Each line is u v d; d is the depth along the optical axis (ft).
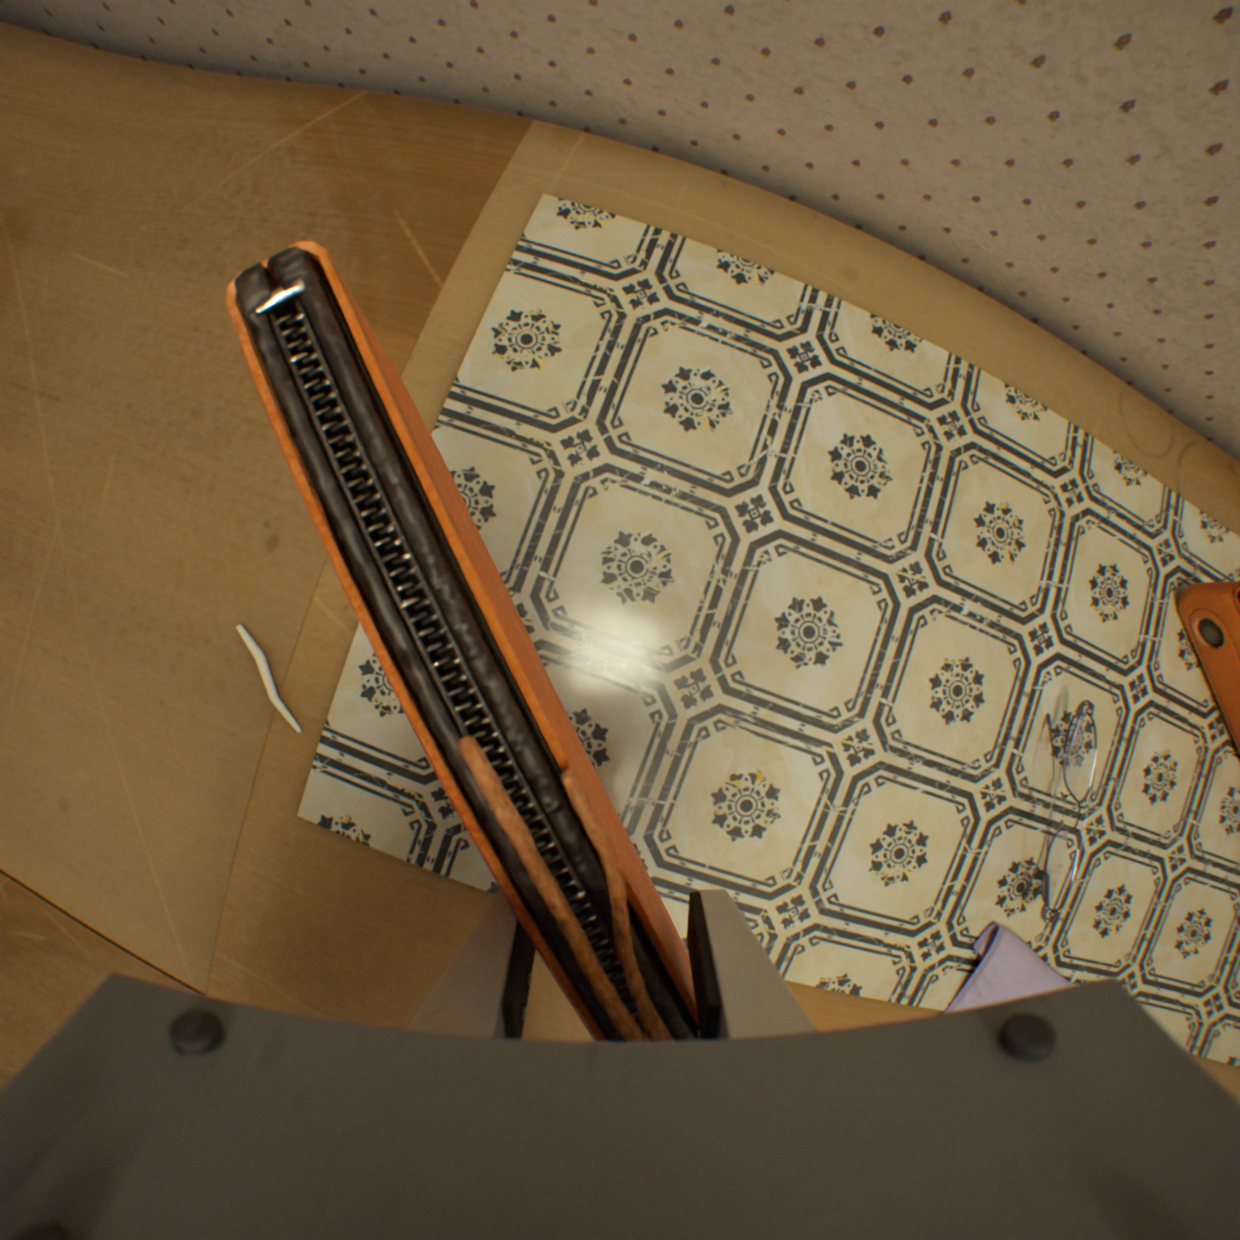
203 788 1.186
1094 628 1.241
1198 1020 1.231
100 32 1.195
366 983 1.188
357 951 1.190
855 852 1.213
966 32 0.715
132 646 1.188
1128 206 0.859
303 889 1.190
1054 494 1.244
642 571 1.213
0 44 1.205
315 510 0.338
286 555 1.202
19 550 1.182
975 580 1.233
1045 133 0.811
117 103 1.211
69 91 1.208
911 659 1.225
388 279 1.220
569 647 1.206
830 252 1.252
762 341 1.231
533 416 1.214
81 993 1.162
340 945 1.189
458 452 1.208
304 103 1.225
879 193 1.148
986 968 1.181
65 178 1.203
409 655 0.334
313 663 1.201
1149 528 1.253
